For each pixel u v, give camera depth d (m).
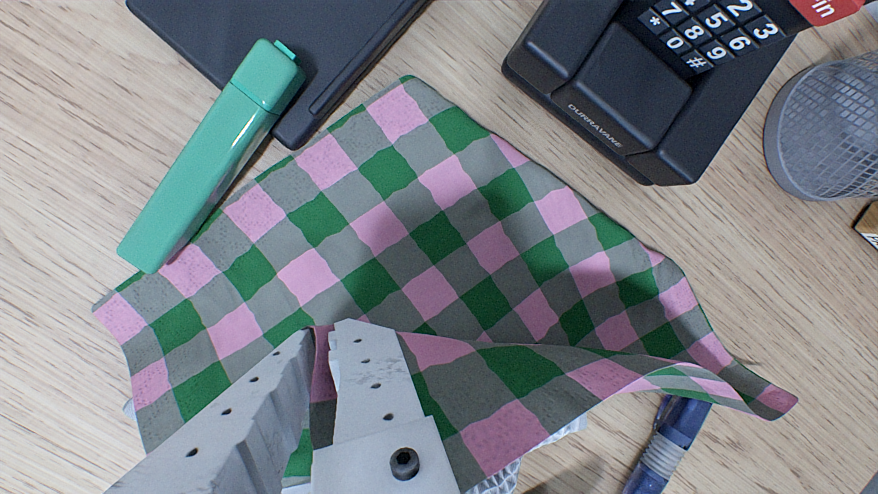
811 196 0.240
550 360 0.140
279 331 0.190
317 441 0.098
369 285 0.200
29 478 0.203
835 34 0.241
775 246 0.253
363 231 0.207
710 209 0.243
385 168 0.206
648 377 0.196
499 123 0.217
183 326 0.198
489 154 0.207
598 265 0.226
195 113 0.195
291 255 0.200
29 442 0.201
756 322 0.257
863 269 0.265
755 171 0.244
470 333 0.197
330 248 0.203
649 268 0.228
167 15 0.179
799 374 0.267
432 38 0.207
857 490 0.287
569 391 0.126
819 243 0.257
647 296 0.238
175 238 0.183
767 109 0.240
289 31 0.187
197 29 0.182
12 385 0.197
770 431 0.269
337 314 0.194
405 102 0.201
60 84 0.185
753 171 0.244
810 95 0.240
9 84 0.182
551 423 0.116
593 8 0.175
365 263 0.204
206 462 0.068
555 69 0.177
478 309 0.203
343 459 0.052
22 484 0.203
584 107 0.189
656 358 0.153
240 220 0.202
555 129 0.222
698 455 0.263
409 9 0.183
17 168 0.186
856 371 0.274
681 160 0.190
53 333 0.197
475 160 0.207
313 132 0.200
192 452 0.071
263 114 0.172
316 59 0.191
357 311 0.196
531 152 0.222
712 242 0.246
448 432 0.113
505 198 0.213
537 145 0.222
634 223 0.236
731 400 0.186
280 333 0.190
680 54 0.179
